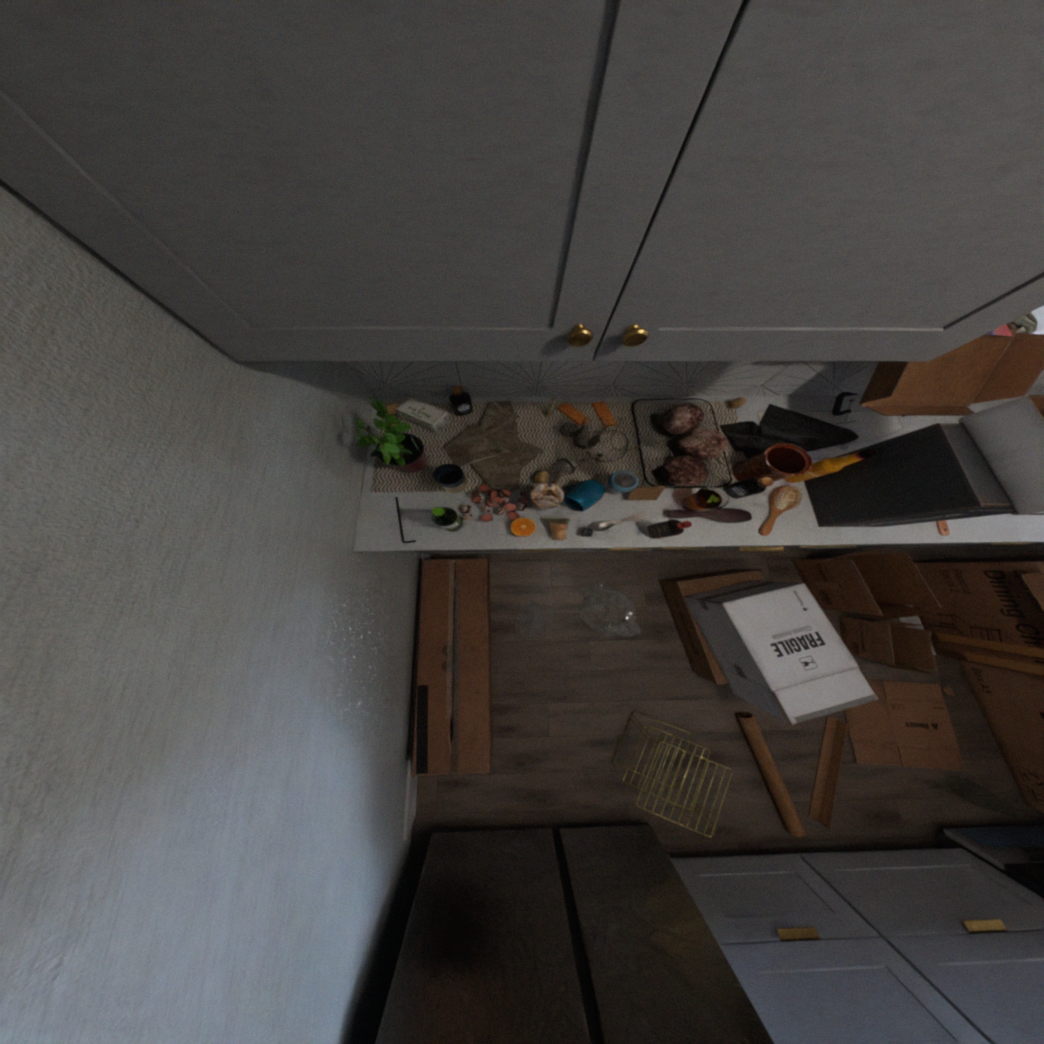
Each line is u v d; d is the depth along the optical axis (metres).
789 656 1.217
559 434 1.042
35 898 0.289
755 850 1.403
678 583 1.582
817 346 0.488
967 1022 0.828
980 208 0.305
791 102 0.229
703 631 1.486
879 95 0.230
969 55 0.212
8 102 0.224
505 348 0.482
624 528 0.943
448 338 0.459
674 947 0.918
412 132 0.245
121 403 0.362
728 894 1.163
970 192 0.291
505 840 1.285
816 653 1.223
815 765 1.510
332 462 0.809
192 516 0.442
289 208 0.296
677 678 1.619
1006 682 1.507
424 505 0.955
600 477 0.995
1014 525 0.969
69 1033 0.310
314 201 0.290
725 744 1.530
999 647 1.383
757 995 0.886
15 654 0.280
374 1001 0.995
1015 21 0.199
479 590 1.491
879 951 0.982
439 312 0.419
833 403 1.104
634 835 1.300
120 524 0.359
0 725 0.271
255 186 0.278
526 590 1.746
